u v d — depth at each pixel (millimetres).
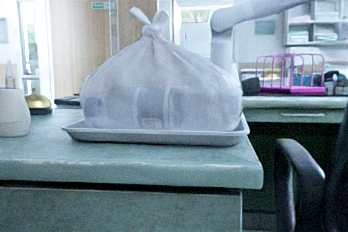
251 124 1527
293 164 725
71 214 396
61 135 513
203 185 355
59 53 3307
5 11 5903
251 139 1640
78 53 3301
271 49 5436
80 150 413
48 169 374
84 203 392
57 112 813
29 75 3802
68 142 461
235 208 371
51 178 375
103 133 446
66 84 3346
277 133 1518
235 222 373
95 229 395
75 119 689
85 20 3256
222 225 375
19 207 403
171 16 5637
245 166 349
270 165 1646
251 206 1685
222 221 374
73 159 374
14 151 410
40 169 375
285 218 910
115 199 387
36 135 514
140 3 3218
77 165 369
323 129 1491
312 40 5122
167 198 379
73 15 3254
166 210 381
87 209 393
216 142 428
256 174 345
